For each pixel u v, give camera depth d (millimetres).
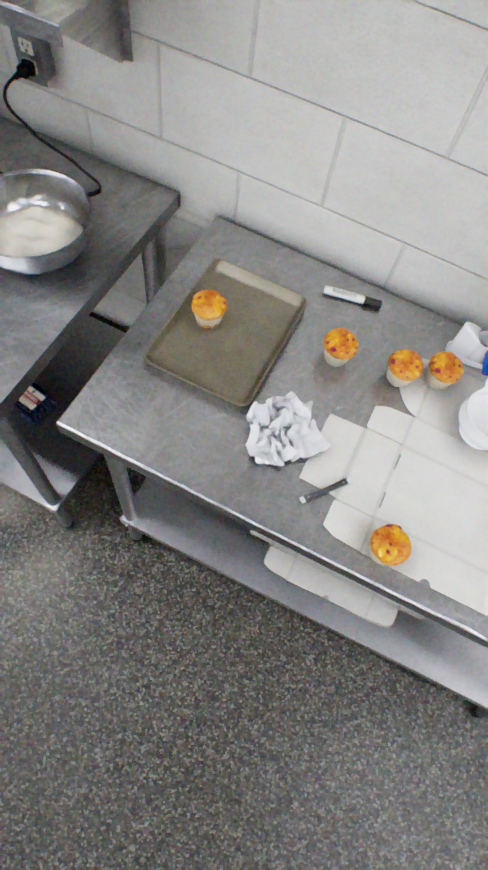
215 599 1773
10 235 1130
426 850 1533
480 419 1096
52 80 1195
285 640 1742
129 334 1113
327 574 1590
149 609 1736
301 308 1171
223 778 1555
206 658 1692
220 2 908
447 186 998
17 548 1770
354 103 950
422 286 1212
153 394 1058
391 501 1015
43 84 1158
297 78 958
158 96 1112
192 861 1461
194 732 1598
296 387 1103
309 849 1504
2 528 1793
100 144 1289
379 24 832
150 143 1221
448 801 1594
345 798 1568
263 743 1606
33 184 1152
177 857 1461
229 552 1592
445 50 822
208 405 1061
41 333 1078
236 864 1470
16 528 1798
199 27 959
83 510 1851
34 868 1415
